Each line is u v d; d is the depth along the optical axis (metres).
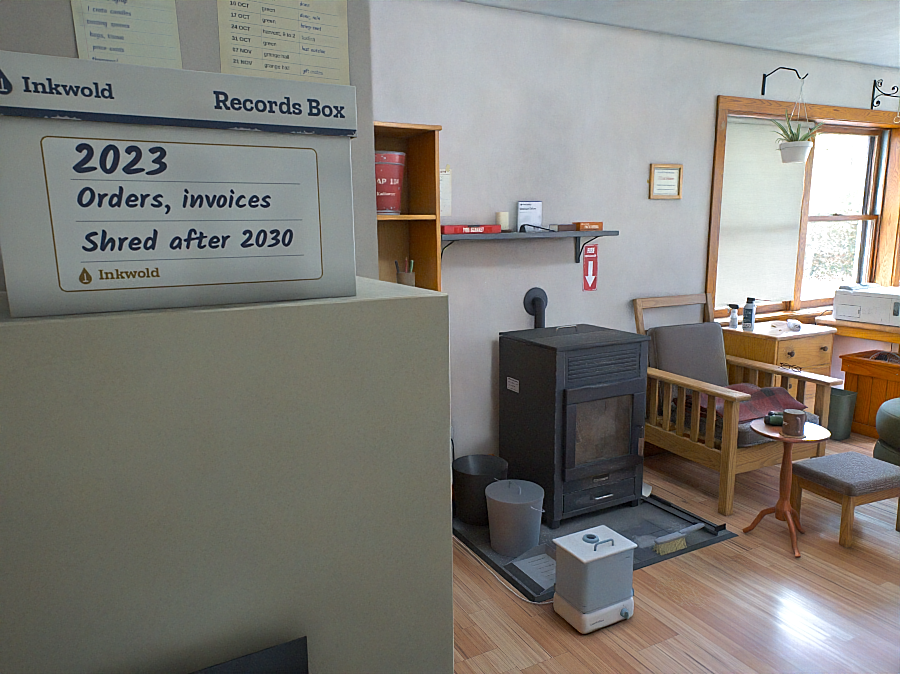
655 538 2.939
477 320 3.272
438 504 0.922
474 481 3.017
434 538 0.927
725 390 3.142
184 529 0.762
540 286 3.422
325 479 0.835
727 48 3.784
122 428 0.714
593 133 3.433
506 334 3.199
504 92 3.148
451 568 0.949
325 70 1.148
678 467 3.803
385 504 0.882
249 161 0.770
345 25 1.154
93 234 0.708
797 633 2.292
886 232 4.905
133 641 0.755
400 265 3.001
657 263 3.788
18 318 0.687
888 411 3.520
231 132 0.757
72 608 0.719
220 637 0.802
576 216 3.463
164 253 0.743
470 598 2.509
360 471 0.856
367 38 1.176
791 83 4.079
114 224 0.716
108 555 0.728
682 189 3.791
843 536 2.875
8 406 0.662
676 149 3.722
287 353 0.787
